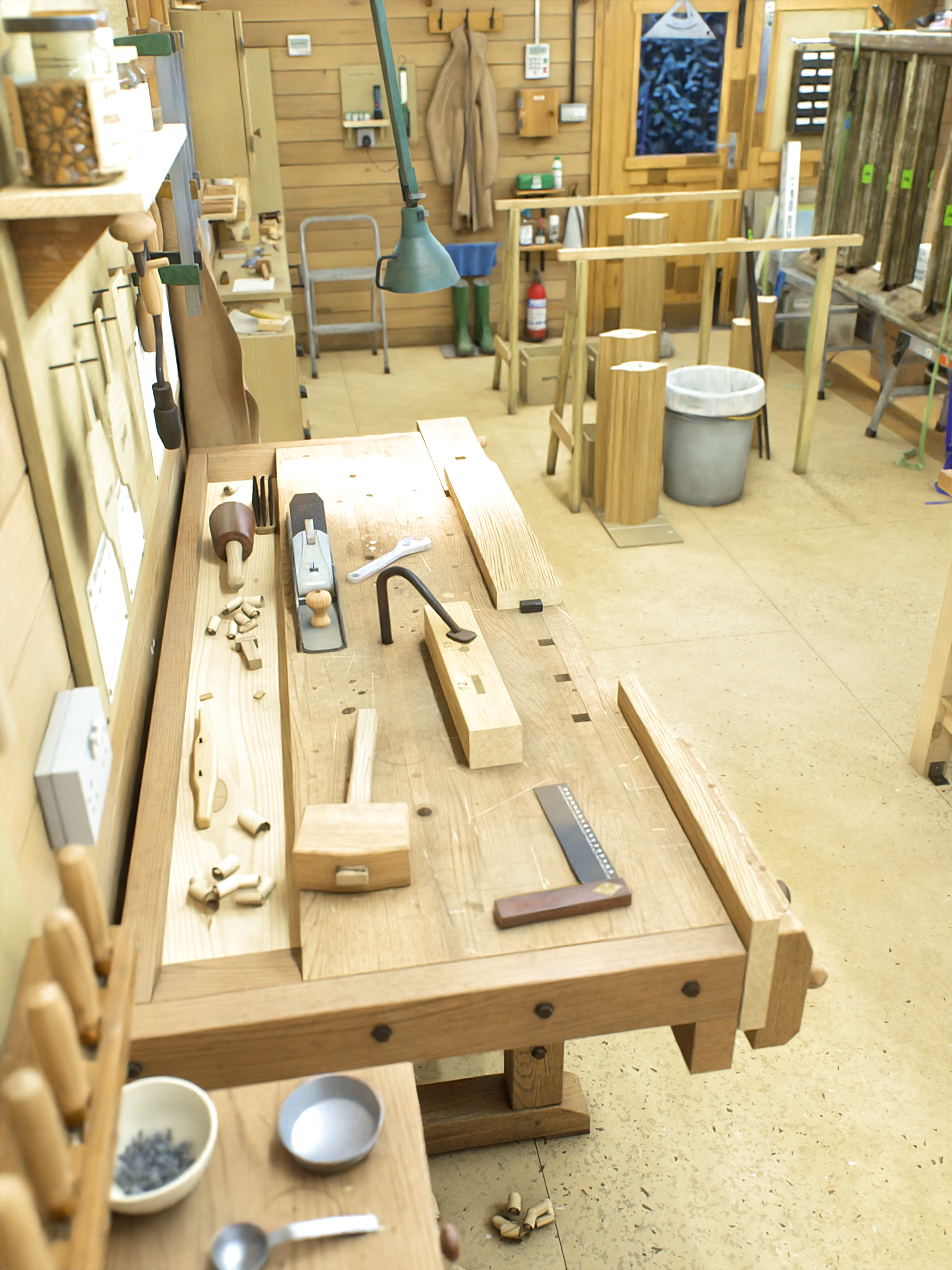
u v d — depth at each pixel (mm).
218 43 3360
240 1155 966
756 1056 2147
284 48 5836
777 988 1252
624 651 3499
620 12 6002
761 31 6162
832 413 5468
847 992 2281
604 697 1629
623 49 6091
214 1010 1132
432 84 6030
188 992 1162
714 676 3359
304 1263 881
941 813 2774
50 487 1111
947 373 5755
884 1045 2163
